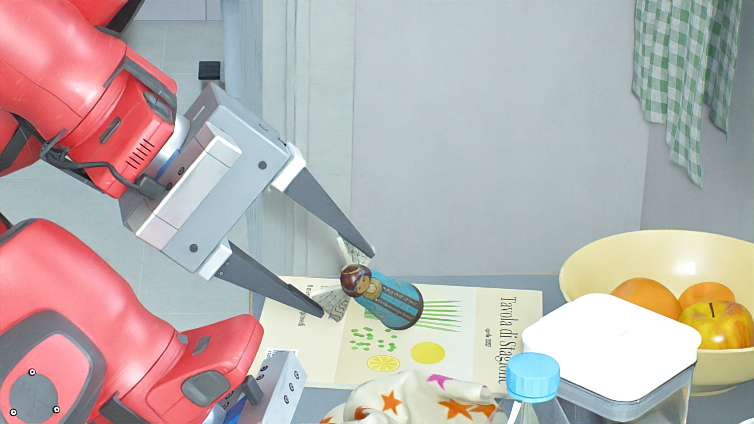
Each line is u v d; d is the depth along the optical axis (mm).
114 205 3739
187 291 3412
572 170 2778
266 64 2806
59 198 3762
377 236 2803
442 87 2705
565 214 2809
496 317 1774
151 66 1292
